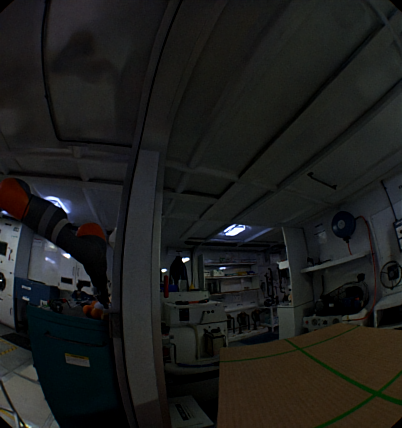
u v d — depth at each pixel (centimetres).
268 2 25.3
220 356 56.9
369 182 135.5
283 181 139.3
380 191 132.2
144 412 33.8
